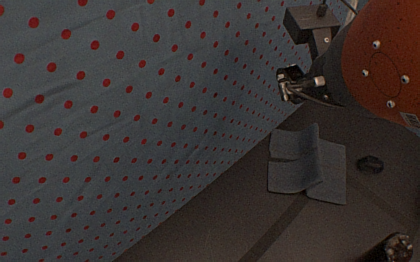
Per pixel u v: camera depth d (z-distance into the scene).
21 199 0.299
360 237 0.586
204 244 0.601
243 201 0.674
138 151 0.427
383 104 0.168
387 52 0.135
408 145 0.776
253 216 0.645
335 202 0.648
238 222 0.636
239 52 0.471
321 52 0.318
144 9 0.286
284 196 0.679
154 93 0.380
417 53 0.111
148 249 0.593
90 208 0.415
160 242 0.605
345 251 0.566
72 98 0.286
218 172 0.710
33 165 0.290
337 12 0.702
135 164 0.440
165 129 0.446
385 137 0.803
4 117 0.231
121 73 0.318
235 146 0.693
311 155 0.697
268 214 0.647
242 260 0.572
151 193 0.528
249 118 0.658
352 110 0.243
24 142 0.265
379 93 0.164
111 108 0.338
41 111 0.263
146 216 0.567
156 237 0.613
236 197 0.682
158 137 0.445
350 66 0.192
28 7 0.192
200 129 0.525
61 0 0.212
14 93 0.228
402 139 0.795
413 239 0.560
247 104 0.608
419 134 0.796
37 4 0.197
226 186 0.705
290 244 0.591
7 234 0.305
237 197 0.682
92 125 0.330
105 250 0.523
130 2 0.268
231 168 0.743
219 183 0.712
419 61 0.112
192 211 0.659
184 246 0.598
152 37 0.320
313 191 0.676
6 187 0.272
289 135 0.804
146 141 0.428
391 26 0.124
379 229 0.593
